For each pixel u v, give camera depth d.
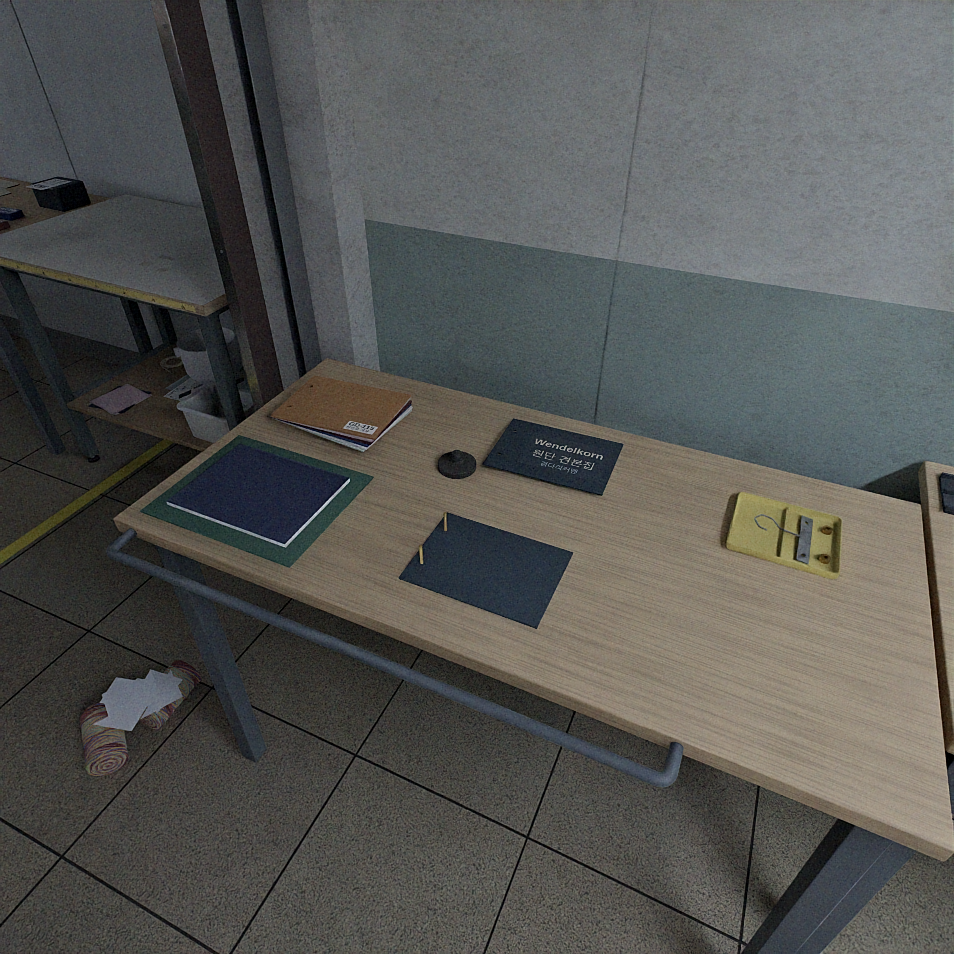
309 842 1.439
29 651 1.824
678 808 1.498
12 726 1.653
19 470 2.440
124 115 2.220
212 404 2.212
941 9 0.890
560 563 1.006
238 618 1.910
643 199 1.173
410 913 1.336
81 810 1.495
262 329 1.619
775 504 1.110
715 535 1.061
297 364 1.553
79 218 2.178
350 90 1.286
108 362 3.063
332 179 1.305
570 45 1.088
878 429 1.231
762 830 1.463
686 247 1.189
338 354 1.560
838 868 0.849
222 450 1.227
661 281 1.242
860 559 1.021
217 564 1.027
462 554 1.020
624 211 1.201
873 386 1.192
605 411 1.456
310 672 1.769
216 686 1.402
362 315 1.529
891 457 1.251
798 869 1.405
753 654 0.884
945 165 0.977
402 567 1.003
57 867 1.406
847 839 0.809
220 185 1.423
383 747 1.605
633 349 1.344
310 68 1.191
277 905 1.348
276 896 1.360
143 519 1.086
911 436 1.214
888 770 0.764
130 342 2.914
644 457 1.221
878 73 0.950
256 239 1.467
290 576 0.989
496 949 1.291
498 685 1.739
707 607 0.946
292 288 1.428
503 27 1.114
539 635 0.906
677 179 1.132
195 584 0.984
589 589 0.971
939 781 0.755
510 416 1.326
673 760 0.776
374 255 1.479
